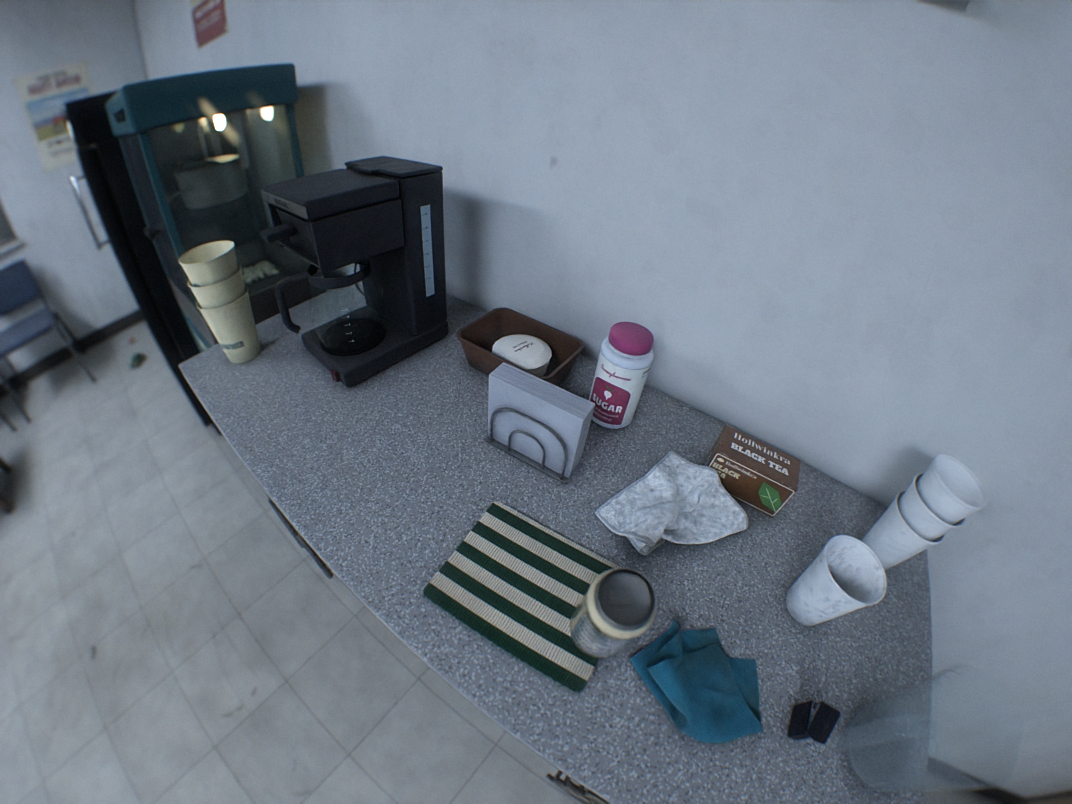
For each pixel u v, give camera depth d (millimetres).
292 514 482
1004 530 418
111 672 828
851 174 388
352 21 691
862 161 372
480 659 376
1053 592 373
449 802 785
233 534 1310
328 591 1213
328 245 515
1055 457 332
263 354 737
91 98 713
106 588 1027
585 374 762
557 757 305
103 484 1349
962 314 369
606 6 443
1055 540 357
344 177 568
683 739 316
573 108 562
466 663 371
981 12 202
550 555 473
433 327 778
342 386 684
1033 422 344
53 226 1612
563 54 519
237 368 698
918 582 435
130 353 2082
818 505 549
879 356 469
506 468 578
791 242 480
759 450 540
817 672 358
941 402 432
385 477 546
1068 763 378
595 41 482
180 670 907
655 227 593
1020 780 496
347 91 816
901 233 381
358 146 896
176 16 1134
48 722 634
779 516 533
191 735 775
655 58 453
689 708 322
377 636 1123
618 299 704
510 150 669
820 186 420
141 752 690
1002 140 254
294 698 934
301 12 753
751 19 358
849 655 369
